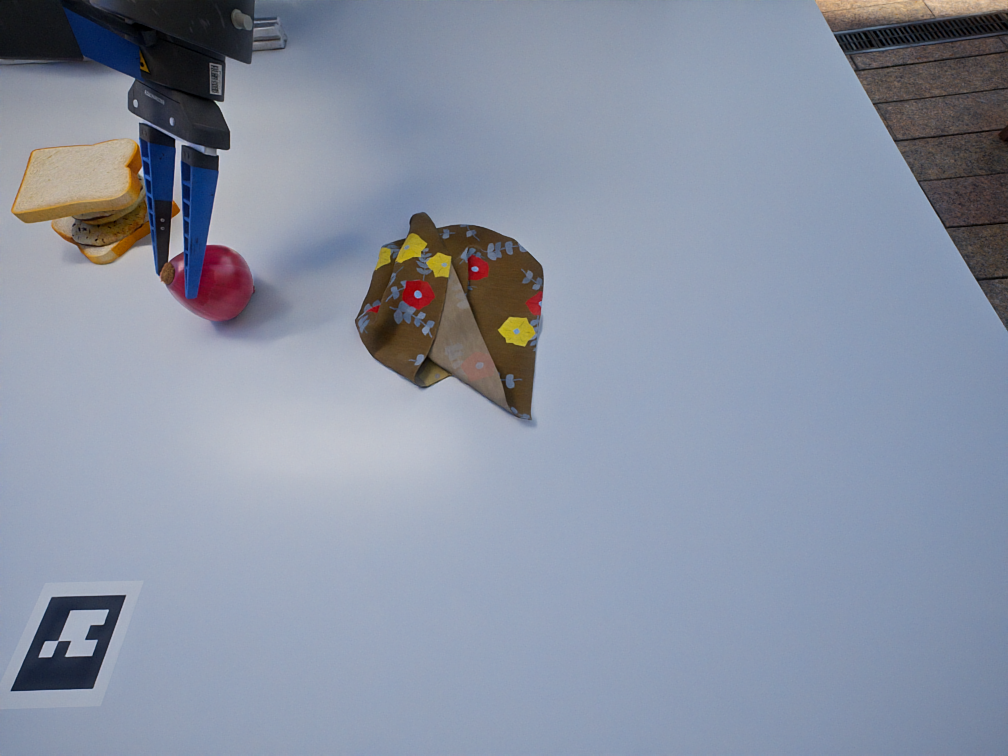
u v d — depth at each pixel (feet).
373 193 1.907
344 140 2.074
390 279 1.573
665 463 1.323
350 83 2.263
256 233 1.857
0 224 1.988
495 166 1.922
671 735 1.051
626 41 2.241
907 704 1.048
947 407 1.333
